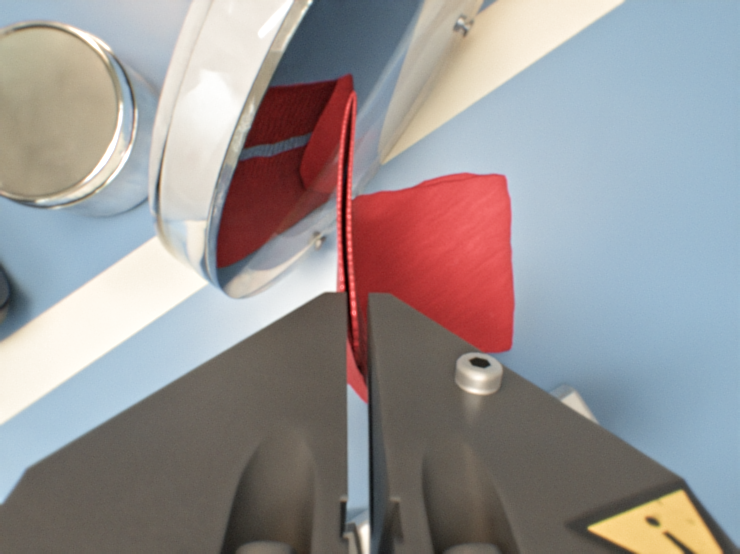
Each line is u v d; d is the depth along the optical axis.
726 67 0.262
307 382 0.070
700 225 0.261
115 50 0.284
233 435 0.059
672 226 0.262
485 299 0.256
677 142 0.263
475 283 0.258
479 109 0.270
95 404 0.281
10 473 0.284
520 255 0.267
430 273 0.265
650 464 0.059
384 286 0.267
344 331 0.084
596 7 0.266
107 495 0.050
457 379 0.072
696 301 0.261
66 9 0.286
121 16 0.284
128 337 0.281
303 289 0.275
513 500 0.053
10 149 0.235
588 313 0.264
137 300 0.280
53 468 0.053
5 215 0.287
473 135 0.270
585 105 0.266
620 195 0.264
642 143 0.264
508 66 0.269
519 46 0.269
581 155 0.266
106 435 0.058
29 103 0.235
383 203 0.265
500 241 0.256
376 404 0.072
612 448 0.061
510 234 0.260
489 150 0.269
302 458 0.058
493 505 0.054
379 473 0.064
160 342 0.279
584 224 0.265
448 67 0.271
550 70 0.268
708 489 0.259
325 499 0.051
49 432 0.283
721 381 0.259
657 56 0.264
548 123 0.267
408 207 0.267
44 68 0.235
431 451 0.060
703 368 0.260
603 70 0.266
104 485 0.051
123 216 0.282
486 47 0.270
